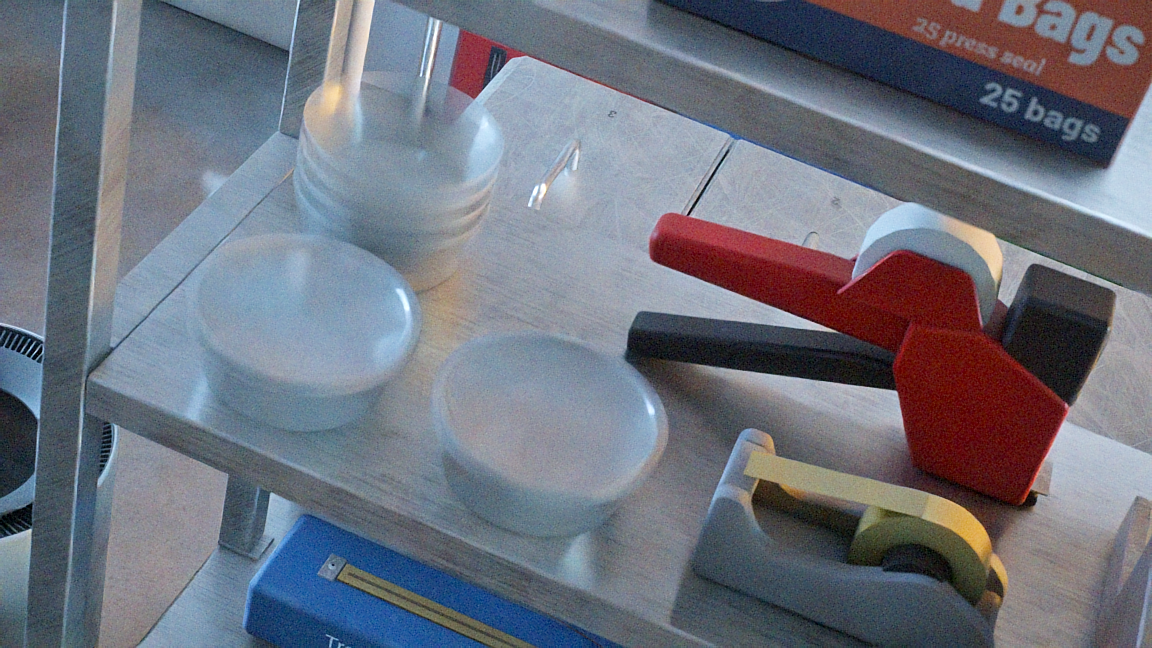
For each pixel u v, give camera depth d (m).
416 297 1.072
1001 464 1.027
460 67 3.009
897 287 0.990
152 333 1.002
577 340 1.073
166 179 3.238
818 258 1.019
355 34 1.153
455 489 0.960
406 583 1.318
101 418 0.980
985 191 0.738
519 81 1.548
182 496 2.681
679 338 1.058
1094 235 0.732
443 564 0.949
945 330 0.993
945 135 0.749
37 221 3.079
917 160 0.742
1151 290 0.736
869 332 1.015
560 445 1.002
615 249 1.148
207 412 0.965
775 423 1.054
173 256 1.055
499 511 0.955
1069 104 0.747
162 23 3.610
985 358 0.994
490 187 1.424
